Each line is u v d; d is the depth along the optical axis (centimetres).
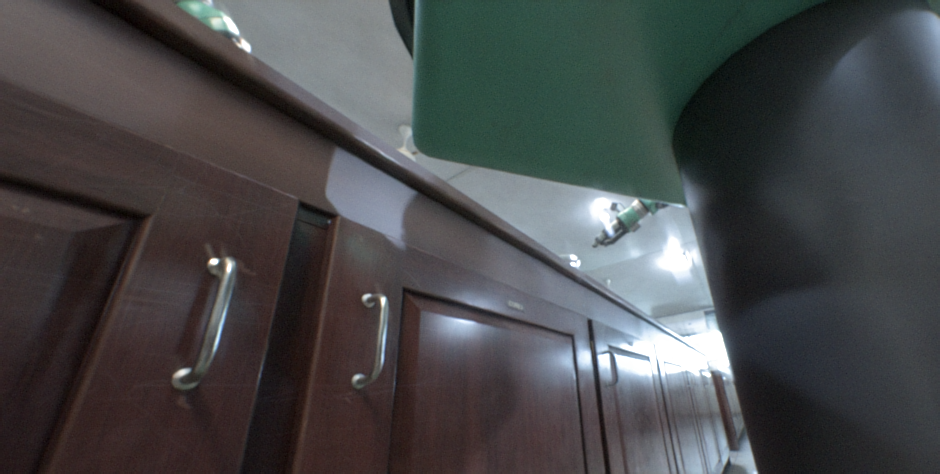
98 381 18.7
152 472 19.6
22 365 16.9
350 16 212.1
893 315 14.4
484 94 23.7
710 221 23.3
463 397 41.2
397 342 35.4
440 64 21.5
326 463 27.2
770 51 20.4
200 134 26.5
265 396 26.5
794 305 17.3
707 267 24.7
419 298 39.8
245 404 23.8
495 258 56.8
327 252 32.2
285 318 29.0
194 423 21.5
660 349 141.4
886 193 15.6
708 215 23.5
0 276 16.9
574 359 71.3
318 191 33.5
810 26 19.4
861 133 16.7
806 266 17.0
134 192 21.7
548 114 25.8
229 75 28.8
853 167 16.5
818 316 16.4
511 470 45.4
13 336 16.8
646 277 673.6
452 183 376.4
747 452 308.6
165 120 24.9
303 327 30.0
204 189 24.7
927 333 13.7
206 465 21.5
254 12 206.6
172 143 24.9
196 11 50.3
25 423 16.7
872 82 17.1
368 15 212.2
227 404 23.0
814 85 18.4
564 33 20.2
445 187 47.3
